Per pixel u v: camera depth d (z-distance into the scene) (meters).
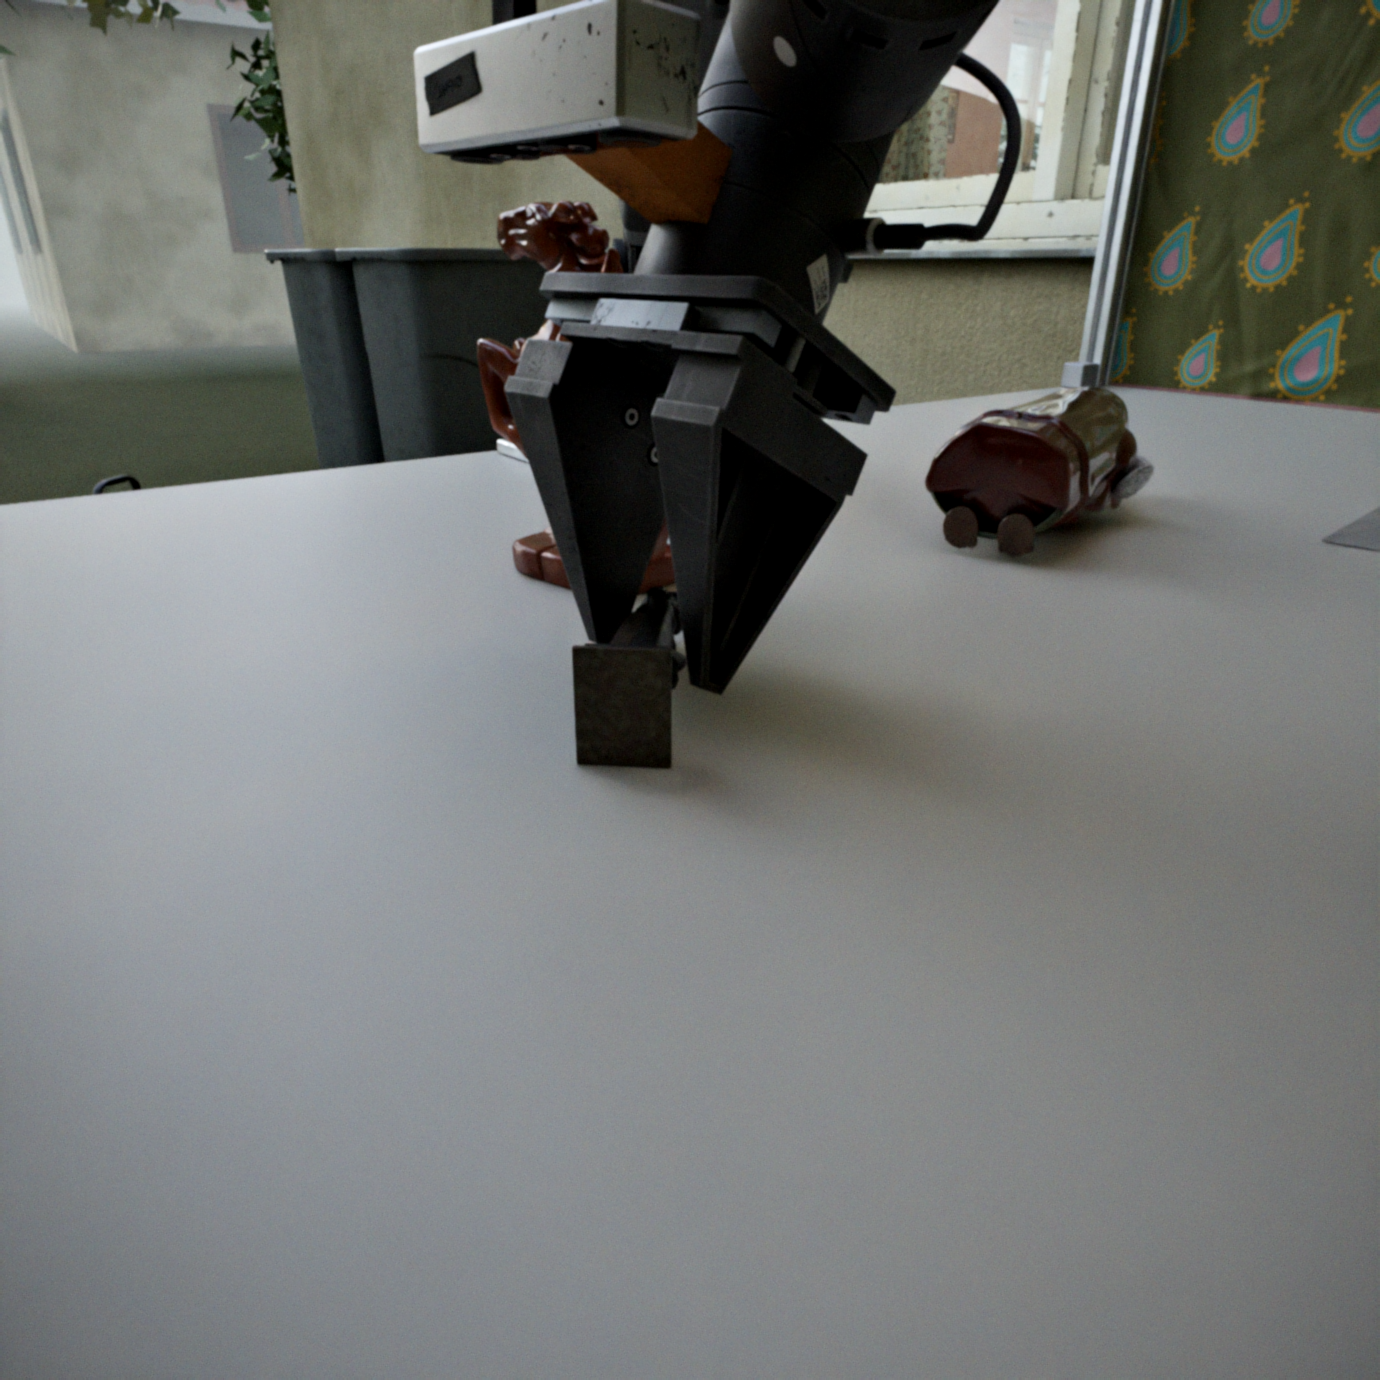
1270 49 0.938
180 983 0.200
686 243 0.283
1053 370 1.403
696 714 0.318
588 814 0.261
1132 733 0.305
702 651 0.304
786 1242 0.147
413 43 2.858
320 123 3.659
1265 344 1.001
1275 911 0.221
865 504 0.593
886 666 0.356
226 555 0.493
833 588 0.441
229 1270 0.143
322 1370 0.130
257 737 0.304
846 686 0.339
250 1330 0.135
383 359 1.978
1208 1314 0.137
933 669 0.353
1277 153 0.953
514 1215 0.151
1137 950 0.209
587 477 0.324
